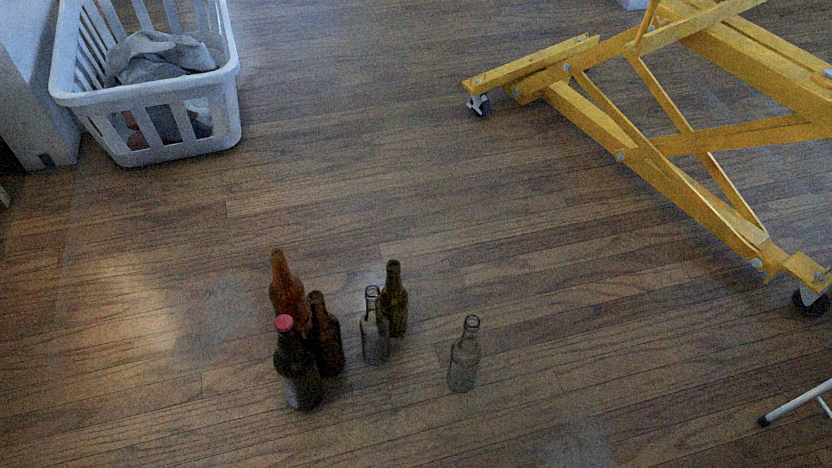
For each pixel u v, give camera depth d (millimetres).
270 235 1337
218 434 1034
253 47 1837
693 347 1184
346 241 1333
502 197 1443
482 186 1466
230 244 1316
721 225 1285
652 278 1295
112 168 1462
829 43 1976
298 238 1334
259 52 1820
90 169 1457
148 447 1015
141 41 1526
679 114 1392
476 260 1311
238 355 1136
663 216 1420
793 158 1579
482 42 1903
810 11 2117
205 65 1657
